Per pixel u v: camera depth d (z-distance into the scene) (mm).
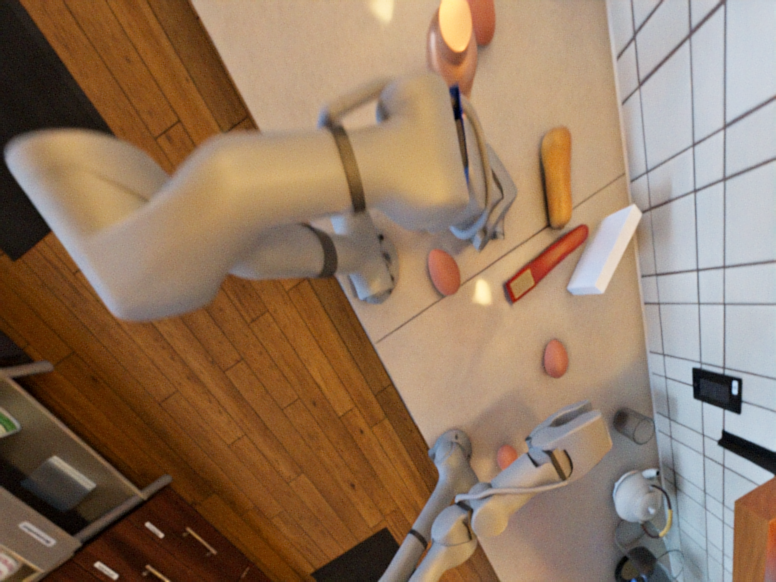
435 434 747
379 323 624
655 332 720
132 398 1302
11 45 887
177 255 173
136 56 944
